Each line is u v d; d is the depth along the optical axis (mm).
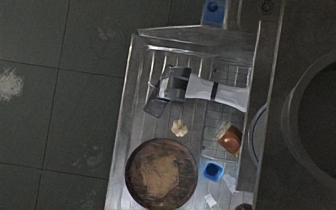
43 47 2743
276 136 942
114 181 1818
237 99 1359
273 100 947
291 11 955
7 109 2731
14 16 2760
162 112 1819
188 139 1823
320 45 949
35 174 2705
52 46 2742
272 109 946
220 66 1834
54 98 2725
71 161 2701
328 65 841
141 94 1839
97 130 2706
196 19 2721
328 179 784
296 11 955
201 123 1825
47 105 2724
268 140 943
